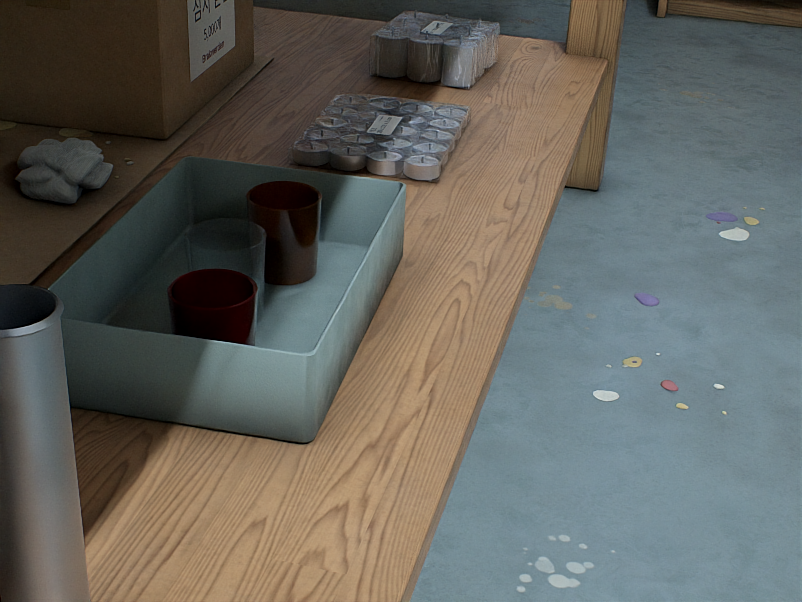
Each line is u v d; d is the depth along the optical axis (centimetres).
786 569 98.9
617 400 120.9
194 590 65.4
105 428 78.7
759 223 162.3
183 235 104.5
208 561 67.6
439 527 101.7
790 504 106.8
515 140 130.7
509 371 124.9
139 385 78.3
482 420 116.5
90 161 109.0
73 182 107.8
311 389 76.0
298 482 74.4
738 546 101.3
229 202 104.5
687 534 102.4
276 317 92.4
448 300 96.8
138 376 78.0
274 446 77.7
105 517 70.6
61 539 55.3
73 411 80.2
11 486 53.0
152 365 77.3
